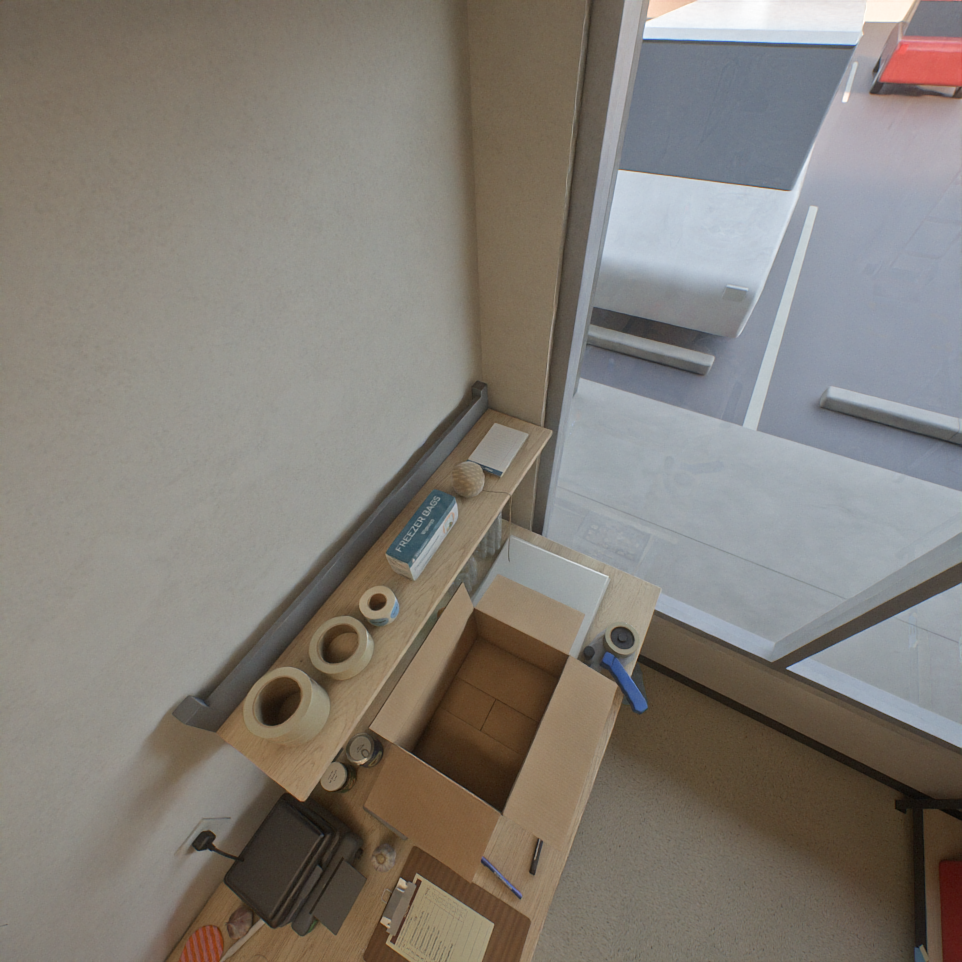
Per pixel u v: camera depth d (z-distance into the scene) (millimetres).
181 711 693
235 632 764
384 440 936
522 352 1110
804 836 1742
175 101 409
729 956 1544
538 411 1236
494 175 830
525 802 933
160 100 399
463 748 1209
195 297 492
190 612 660
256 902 909
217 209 476
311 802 1101
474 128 788
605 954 1555
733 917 1605
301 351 651
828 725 1718
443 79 685
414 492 1059
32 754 534
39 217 362
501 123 761
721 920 1601
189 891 961
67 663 527
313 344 665
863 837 1735
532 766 970
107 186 391
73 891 674
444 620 1062
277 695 753
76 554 488
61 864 635
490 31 678
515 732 1234
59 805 594
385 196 675
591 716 1051
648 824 1779
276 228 543
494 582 1275
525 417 1281
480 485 1024
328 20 500
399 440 989
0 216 343
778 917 1601
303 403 694
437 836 927
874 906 1612
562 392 1173
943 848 1602
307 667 818
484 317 1088
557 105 704
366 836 1102
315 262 611
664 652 1963
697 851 1723
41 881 616
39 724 527
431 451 1061
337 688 793
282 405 659
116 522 513
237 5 421
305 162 542
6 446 400
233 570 703
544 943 1576
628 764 1910
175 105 410
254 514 696
